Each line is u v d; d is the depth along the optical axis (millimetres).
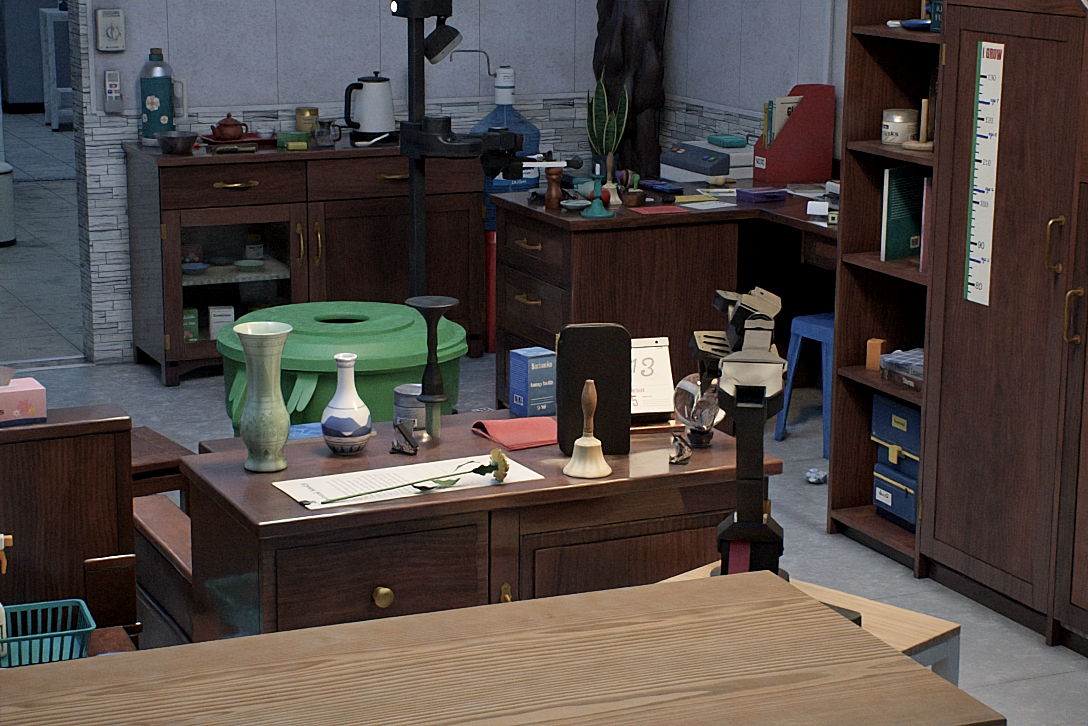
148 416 7377
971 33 5375
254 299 8296
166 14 7953
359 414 3854
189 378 7911
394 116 8133
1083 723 4838
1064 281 5127
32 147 13935
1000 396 5391
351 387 3862
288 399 5049
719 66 8277
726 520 3457
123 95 7948
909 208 5912
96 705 2247
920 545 5750
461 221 8107
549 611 2524
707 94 8377
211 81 8070
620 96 8472
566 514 3733
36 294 9376
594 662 2367
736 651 2403
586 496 3715
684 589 2603
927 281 5618
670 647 2413
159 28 7953
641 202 6980
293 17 8148
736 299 3693
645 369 4062
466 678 2319
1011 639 5343
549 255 6880
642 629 2468
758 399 3285
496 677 2323
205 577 3829
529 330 7057
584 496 3713
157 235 7700
